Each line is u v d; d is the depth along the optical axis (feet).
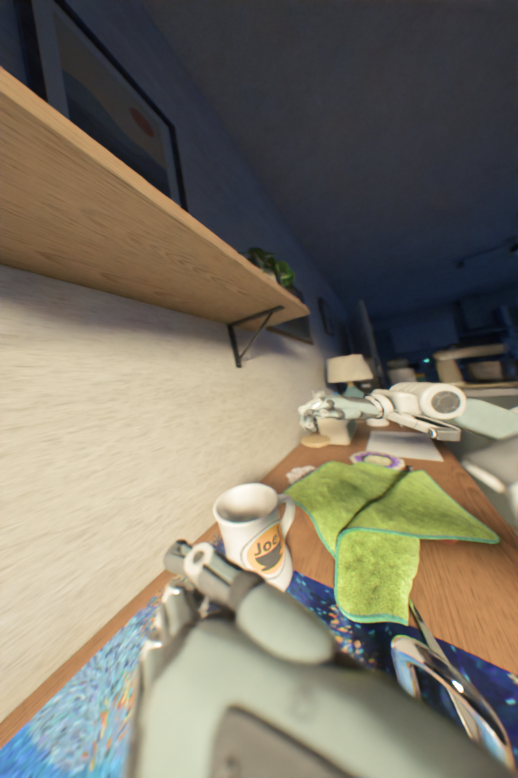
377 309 12.071
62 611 0.678
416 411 0.751
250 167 3.211
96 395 0.885
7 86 0.346
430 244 5.978
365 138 3.008
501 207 4.809
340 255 5.963
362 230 5.003
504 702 0.452
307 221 4.487
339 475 1.220
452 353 3.604
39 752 0.463
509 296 11.330
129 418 0.974
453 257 6.930
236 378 1.738
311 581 0.769
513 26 2.138
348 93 2.496
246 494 0.976
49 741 0.476
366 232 5.095
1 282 0.723
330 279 7.419
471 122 2.973
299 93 2.442
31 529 0.661
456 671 0.287
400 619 0.579
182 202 1.540
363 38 2.094
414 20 2.023
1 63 0.858
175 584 0.245
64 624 0.675
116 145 1.187
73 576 0.715
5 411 0.669
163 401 1.138
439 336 12.331
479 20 2.072
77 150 0.427
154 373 1.129
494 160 3.607
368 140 3.039
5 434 0.658
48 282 0.832
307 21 1.952
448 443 3.498
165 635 0.175
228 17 1.878
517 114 2.944
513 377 3.181
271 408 2.125
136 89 1.335
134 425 0.986
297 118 2.676
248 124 2.674
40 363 0.761
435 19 2.033
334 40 2.084
